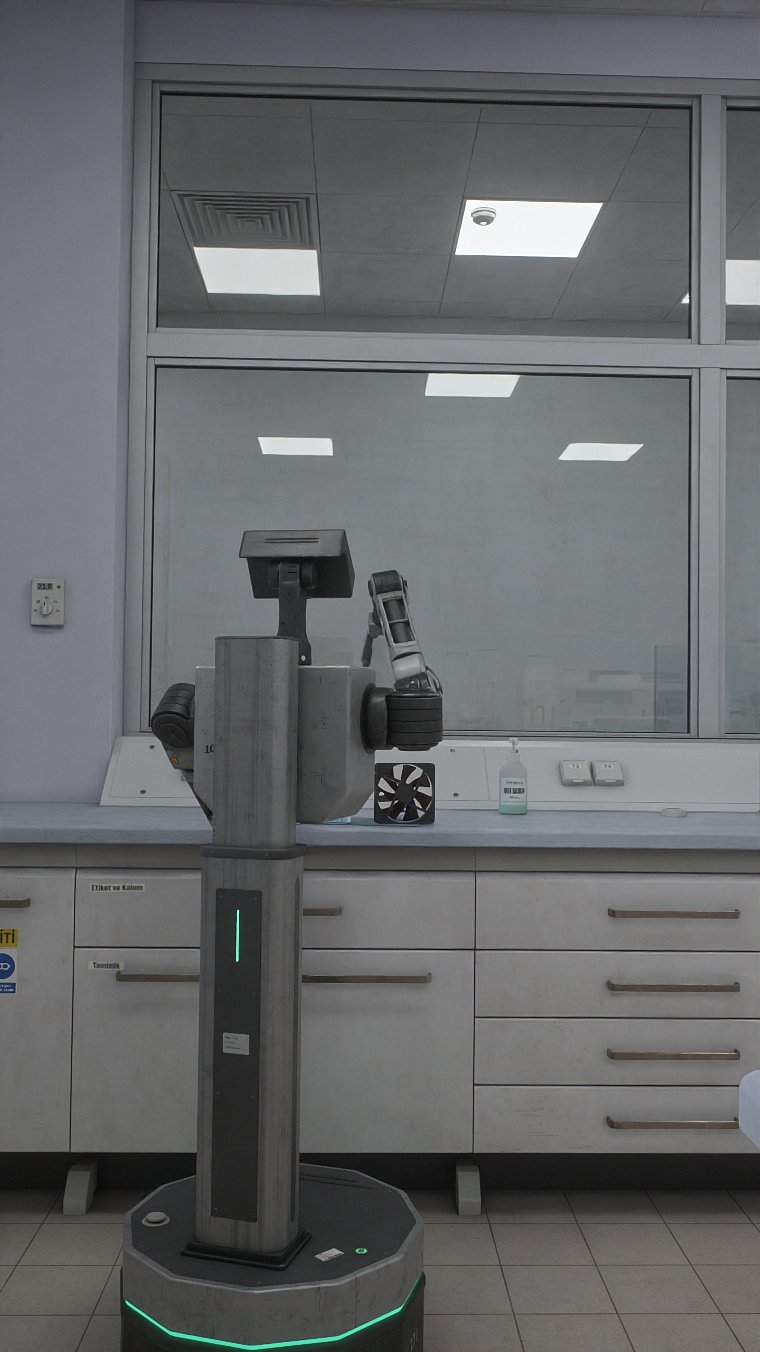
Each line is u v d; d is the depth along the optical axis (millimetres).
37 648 3272
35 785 3262
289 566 2088
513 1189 2822
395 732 2029
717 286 3523
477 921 2638
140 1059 2608
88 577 3282
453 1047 2628
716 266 3525
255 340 3479
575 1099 2633
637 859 2660
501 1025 2633
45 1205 2698
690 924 2651
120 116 3321
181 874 2628
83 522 3286
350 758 1977
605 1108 2634
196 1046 2612
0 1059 2599
